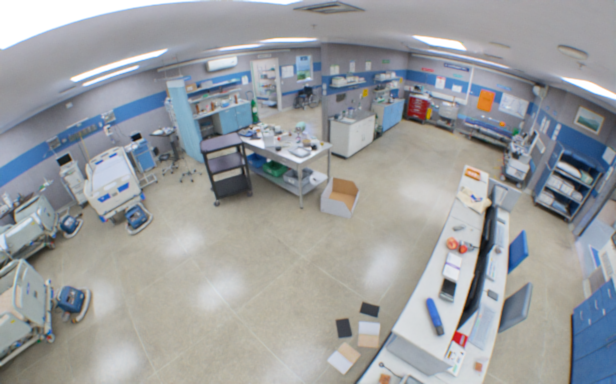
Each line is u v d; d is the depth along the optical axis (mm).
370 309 2140
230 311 2216
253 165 4188
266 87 8239
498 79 4609
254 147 3652
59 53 580
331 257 2762
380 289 2330
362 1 827
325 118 4520
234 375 1660
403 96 7356
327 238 3027
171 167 5063
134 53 1602
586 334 934
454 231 1530
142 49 1527
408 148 5250
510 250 1660
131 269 2641
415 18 1062
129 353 1707
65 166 3410
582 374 698
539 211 3000
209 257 2839
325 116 4492
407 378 973
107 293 2287
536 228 2677
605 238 2014
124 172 3655
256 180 4320
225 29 1584
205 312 2197
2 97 620
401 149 5202
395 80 6303
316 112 7985
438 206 3397
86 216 3676
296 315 2166
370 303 2206
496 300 1299
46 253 2772
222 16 1033
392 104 5712
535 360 1207
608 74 409
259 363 1762
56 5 227
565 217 2636
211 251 2923
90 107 3666
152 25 823
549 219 2784
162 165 5248
